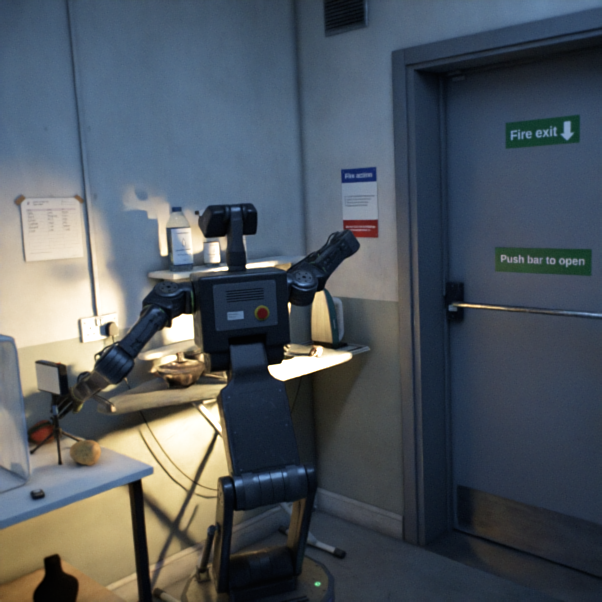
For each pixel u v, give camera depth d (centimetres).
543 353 285.3
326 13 308.8
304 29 320.2
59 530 257.8
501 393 301.1
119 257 267.4
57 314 251.3
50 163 245.5
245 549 319.8
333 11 306.0
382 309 312.4
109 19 257.5
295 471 215.2
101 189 260.0
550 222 275.6
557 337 280.3
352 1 298.6
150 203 275.4
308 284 233.5
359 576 292.9
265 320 224.4
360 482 336.4
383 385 318.2
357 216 314.3
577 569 289.7
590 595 271.1
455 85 295.3
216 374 270.1
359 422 331.3
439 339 310.8
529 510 299.7
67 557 260.8
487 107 286.8
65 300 253.1
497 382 301.6
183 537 298.6
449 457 321.3
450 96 297.6
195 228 291.6
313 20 315.9
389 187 300.4
